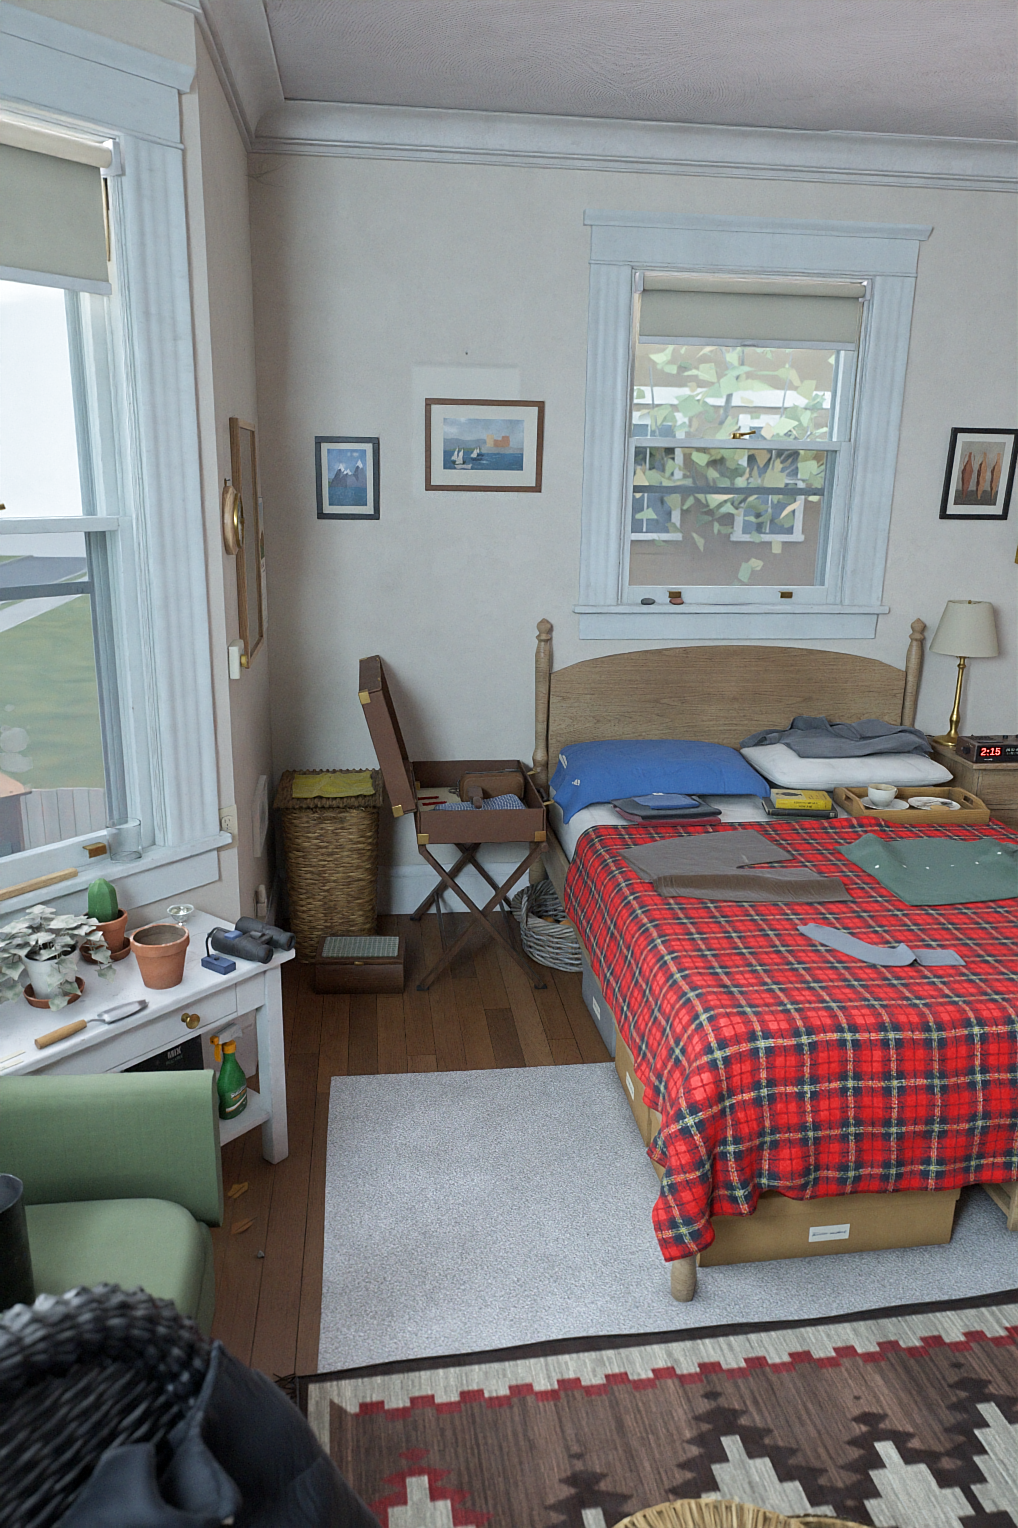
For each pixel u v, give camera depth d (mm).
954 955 2461
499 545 3829
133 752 2613
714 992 2278
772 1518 1439
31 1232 1788
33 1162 1873
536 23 2694
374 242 3523
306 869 3585
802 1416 1952
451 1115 2845
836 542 4010
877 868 2952
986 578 4087
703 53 2869
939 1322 2174
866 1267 2327
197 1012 2370
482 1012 3396
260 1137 2747
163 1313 1046
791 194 3643
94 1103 1865
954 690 4191
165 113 2327
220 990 2411
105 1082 1884
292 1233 2407
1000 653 4174
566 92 3186
